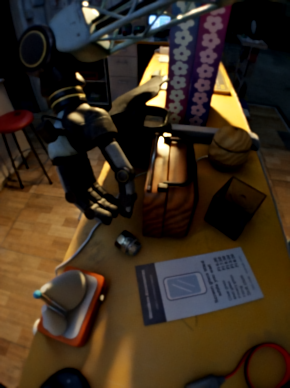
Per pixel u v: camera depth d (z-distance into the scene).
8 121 1.512
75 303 0.281
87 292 0.308
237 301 0.326
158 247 0.396
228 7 0.429
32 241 1.546
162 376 0.259
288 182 1.995
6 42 2.217
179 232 0.379
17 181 1.982
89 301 0.299
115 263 0.374
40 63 0.286
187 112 0.654
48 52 0.277
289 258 0.377
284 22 5.734
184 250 0.392
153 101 0.820
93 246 0.396
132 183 0.338
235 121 0.722
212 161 0.540
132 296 0.335
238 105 0.812
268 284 0.345
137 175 0.525
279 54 5.920
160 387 0.249
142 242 0.402
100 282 0.321
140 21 2.424
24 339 1.097
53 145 0.313
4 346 1.056
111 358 0.274
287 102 3.320
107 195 0.395
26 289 1.301
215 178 0.524
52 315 0.235
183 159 0.378
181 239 0.407
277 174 2.073
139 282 0.349
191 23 0.475
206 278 0.355
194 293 0.337
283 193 1.894
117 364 0.269
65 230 1.618
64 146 0.303
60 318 0.253
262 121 2.815
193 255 0.385
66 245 1.531
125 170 0.326
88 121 0.306
